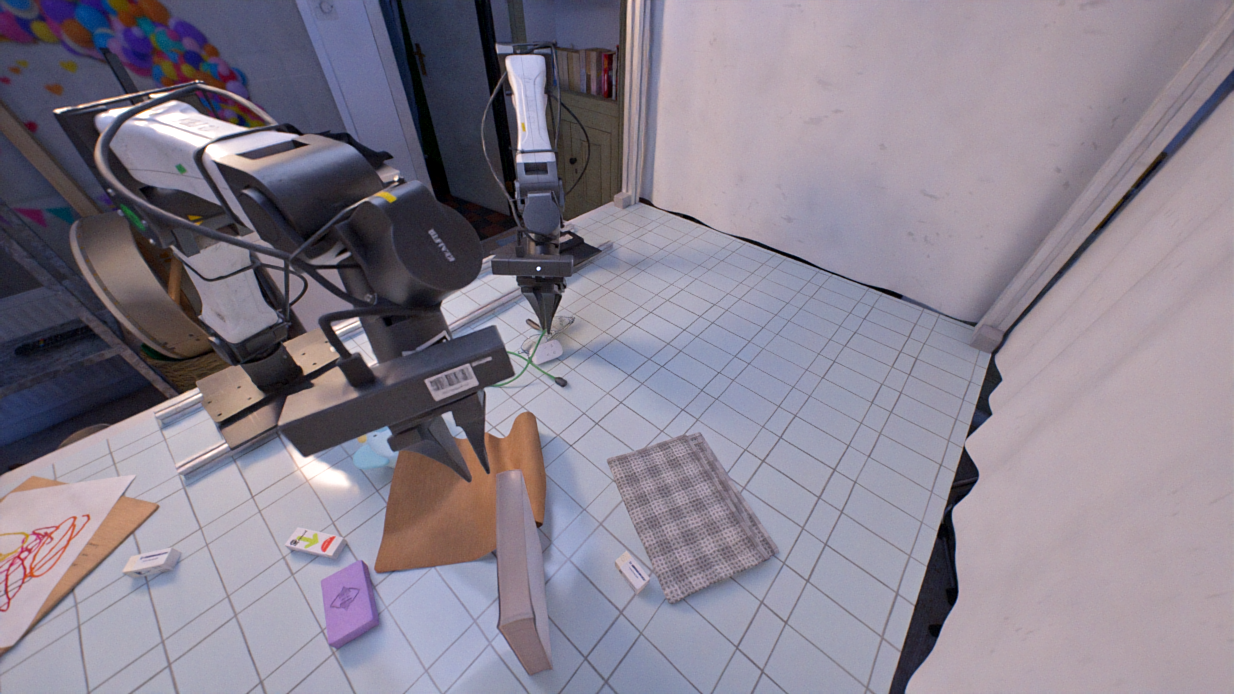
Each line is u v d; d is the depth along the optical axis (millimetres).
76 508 550
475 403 291
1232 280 318
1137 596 250
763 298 940
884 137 832
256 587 489
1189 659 215
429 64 2792
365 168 291
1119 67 602
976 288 847
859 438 661
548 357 768
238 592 485
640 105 1123
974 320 886
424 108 3414
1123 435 357
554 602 483
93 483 577
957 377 765
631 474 597
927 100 765
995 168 742
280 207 256
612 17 2213
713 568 503
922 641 1209
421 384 236
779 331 854
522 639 344
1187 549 238
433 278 248
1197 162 526
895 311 912
